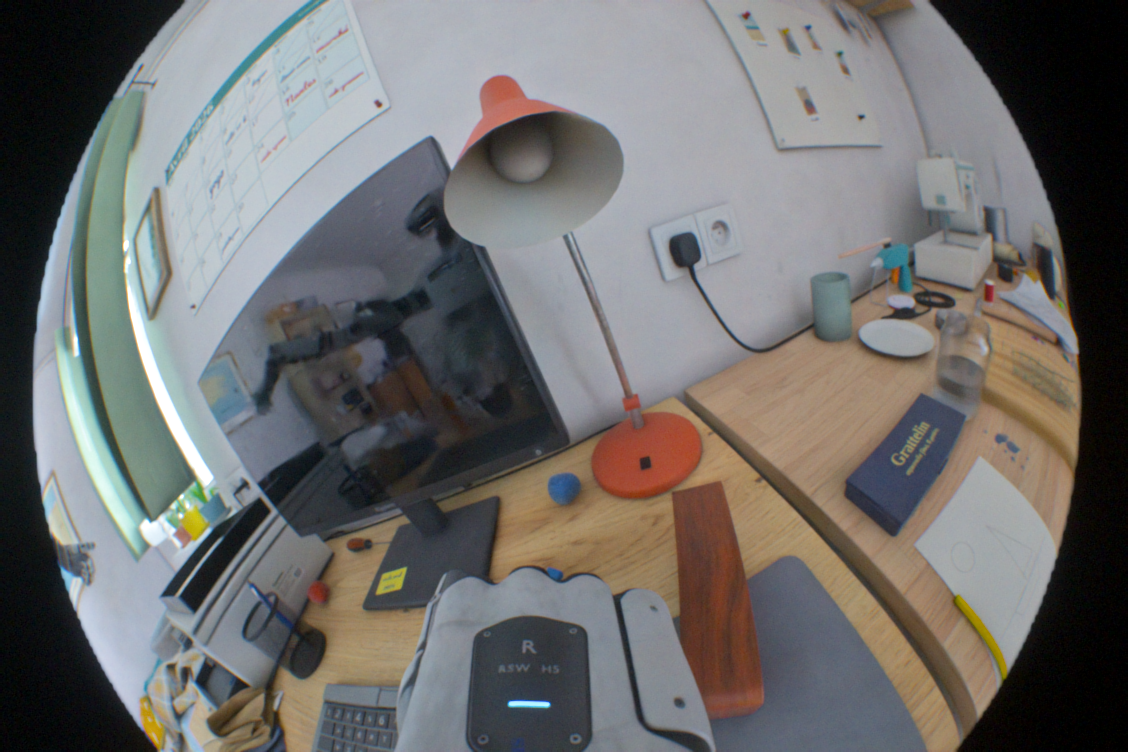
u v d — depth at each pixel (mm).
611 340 307
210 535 321
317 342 221
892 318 289
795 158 323
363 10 166
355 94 237
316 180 281
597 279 386
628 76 276
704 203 354
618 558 247
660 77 276
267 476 281
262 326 208
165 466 244
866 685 56
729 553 138
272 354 220
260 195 261
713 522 162
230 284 302
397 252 200
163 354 298
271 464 273
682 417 360
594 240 366
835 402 257
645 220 360
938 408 133
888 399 206
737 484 252
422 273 208
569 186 189
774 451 258
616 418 467
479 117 288
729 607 112
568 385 438
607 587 82
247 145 216
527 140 139
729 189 347
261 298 197
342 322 217
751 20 203
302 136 243
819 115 275
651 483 289
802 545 166
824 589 126
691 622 116
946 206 167
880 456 156
